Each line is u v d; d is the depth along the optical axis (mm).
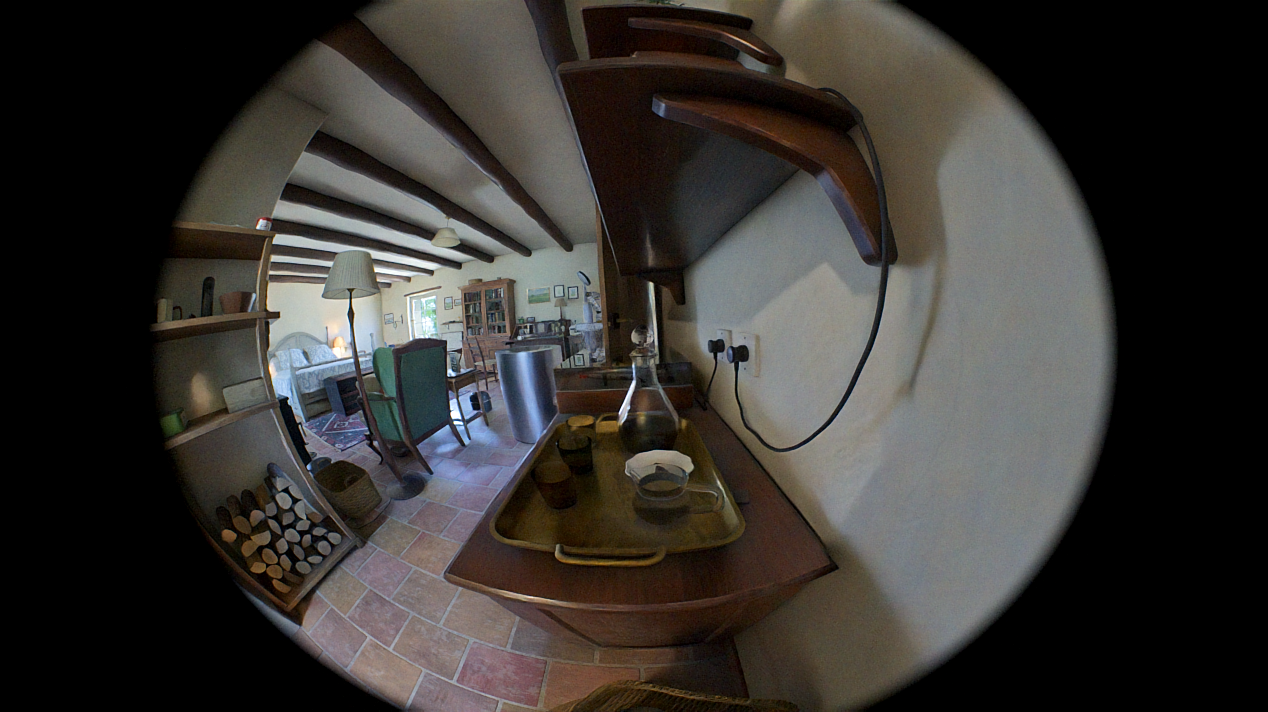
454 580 119
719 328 618
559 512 268
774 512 234
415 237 2378
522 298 4719
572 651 221
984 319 51
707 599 122
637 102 112
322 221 1072
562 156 1640
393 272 3876
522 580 144
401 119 538
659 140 169
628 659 198
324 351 2563
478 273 4627
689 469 343
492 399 2992
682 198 310
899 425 126
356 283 736
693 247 595
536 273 4647
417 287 4642
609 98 106
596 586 148
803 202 217
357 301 3826
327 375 1899
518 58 409
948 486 57
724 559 174
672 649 237
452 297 4696
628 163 213
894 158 74
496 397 3083
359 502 600
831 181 114
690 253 660
